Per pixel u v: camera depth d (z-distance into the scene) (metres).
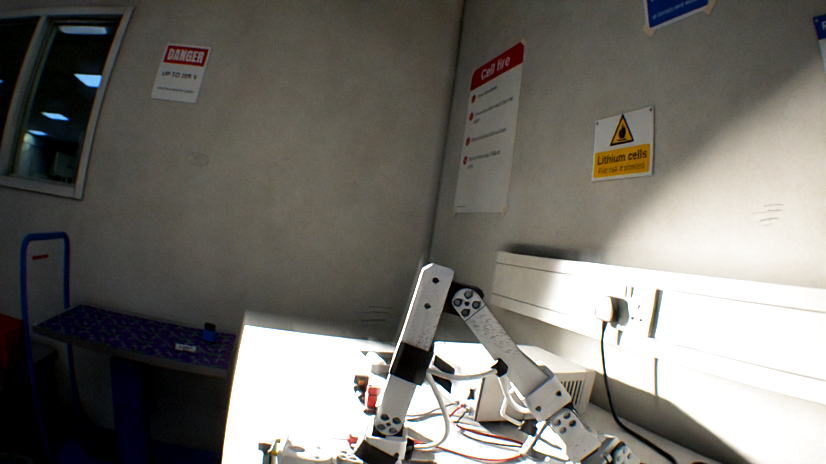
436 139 1.973
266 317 1.762
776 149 0.514
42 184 1.411
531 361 0.342
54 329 1.029
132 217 1.578
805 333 0.392
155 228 1.612
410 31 1.929
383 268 1.910
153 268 1.611
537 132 1.260
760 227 0.542
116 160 1.547
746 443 0.470
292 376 0.799
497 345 0.338
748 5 0.541
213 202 1.689
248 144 1.728
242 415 0.571
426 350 0.339
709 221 0.653
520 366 0.339
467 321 0.339
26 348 1.000
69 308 1.298
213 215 1.690
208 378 1.681
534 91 1.300
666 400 0.668
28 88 1.398
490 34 1.664
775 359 0.433
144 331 1.340
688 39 0.708
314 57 1.801
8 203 1.350
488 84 1.625
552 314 0.991
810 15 0.403
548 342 1.061
